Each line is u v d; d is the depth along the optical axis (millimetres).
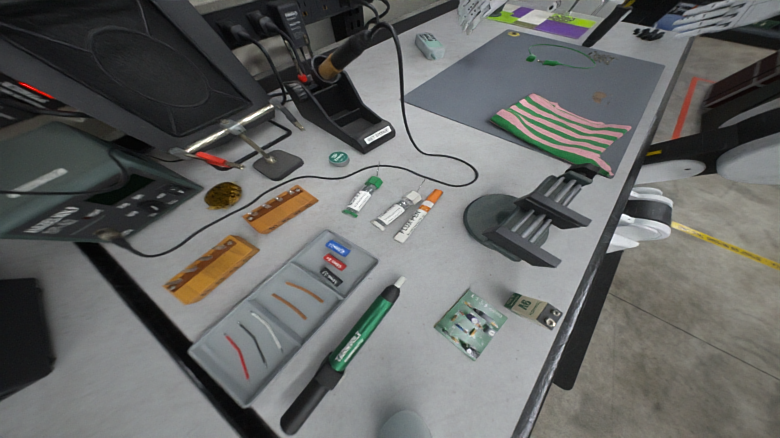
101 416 155
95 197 177
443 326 186
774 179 339
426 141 312
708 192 1160
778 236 1025
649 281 907
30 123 281
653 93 384
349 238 230
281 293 198
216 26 247
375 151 300
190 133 240
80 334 182
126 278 219
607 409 692
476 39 494
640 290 887
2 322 163
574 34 509
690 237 1017
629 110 354
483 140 314
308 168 282
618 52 468
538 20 552
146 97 195
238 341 178
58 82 159
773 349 784
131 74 190
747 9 411
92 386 164
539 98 349
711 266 944
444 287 205
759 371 749
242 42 258
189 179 270
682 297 875
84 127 319
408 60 438
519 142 310
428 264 216
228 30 247
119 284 207
